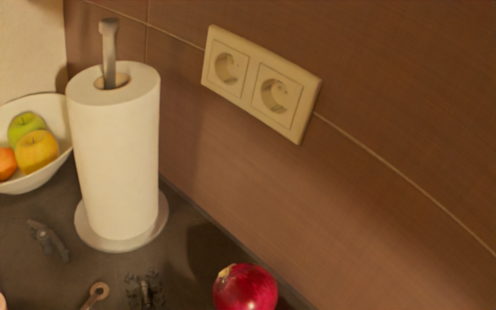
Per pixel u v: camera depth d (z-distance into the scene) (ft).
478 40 0.676
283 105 1.249
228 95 1.306
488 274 1.087
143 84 1.212
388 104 0.972
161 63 1.451
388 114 0.994
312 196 1.411
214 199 1.846
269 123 1.275
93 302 1.598
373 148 1.106
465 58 0.732
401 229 1.229
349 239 1.421
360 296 1.572
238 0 1.012
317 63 1.024
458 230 1.076
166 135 1.773
